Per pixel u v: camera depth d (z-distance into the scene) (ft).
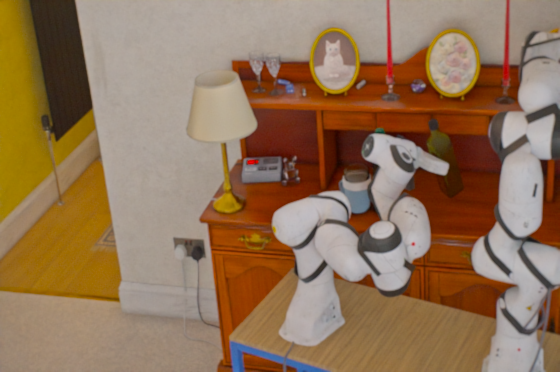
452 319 9.747
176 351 13.334
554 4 10.732
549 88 8.145
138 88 12.694
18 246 16.330
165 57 12.389
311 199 9.465
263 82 11.866
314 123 11.989
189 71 12.375
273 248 11.212
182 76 12.434
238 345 9.823
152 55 12.430
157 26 12.236
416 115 10.875
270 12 11.724
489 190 11.206
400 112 10.842
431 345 9.405
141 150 13.086
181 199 13.236
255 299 11.617
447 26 11.177
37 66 16.989
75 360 13.364
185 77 12.428
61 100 17.225
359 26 11.478
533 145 8.087
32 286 15.166
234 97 10.669
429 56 10.821
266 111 12.108
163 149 12.980
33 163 16.996
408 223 8.842
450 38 10.707
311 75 11.701
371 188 9.851
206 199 13.120
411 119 10.912
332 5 11.464
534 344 8.699
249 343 9.719
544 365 8.993
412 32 11.325
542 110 8.114
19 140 16.518
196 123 10.750
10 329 14.174
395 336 9.583
